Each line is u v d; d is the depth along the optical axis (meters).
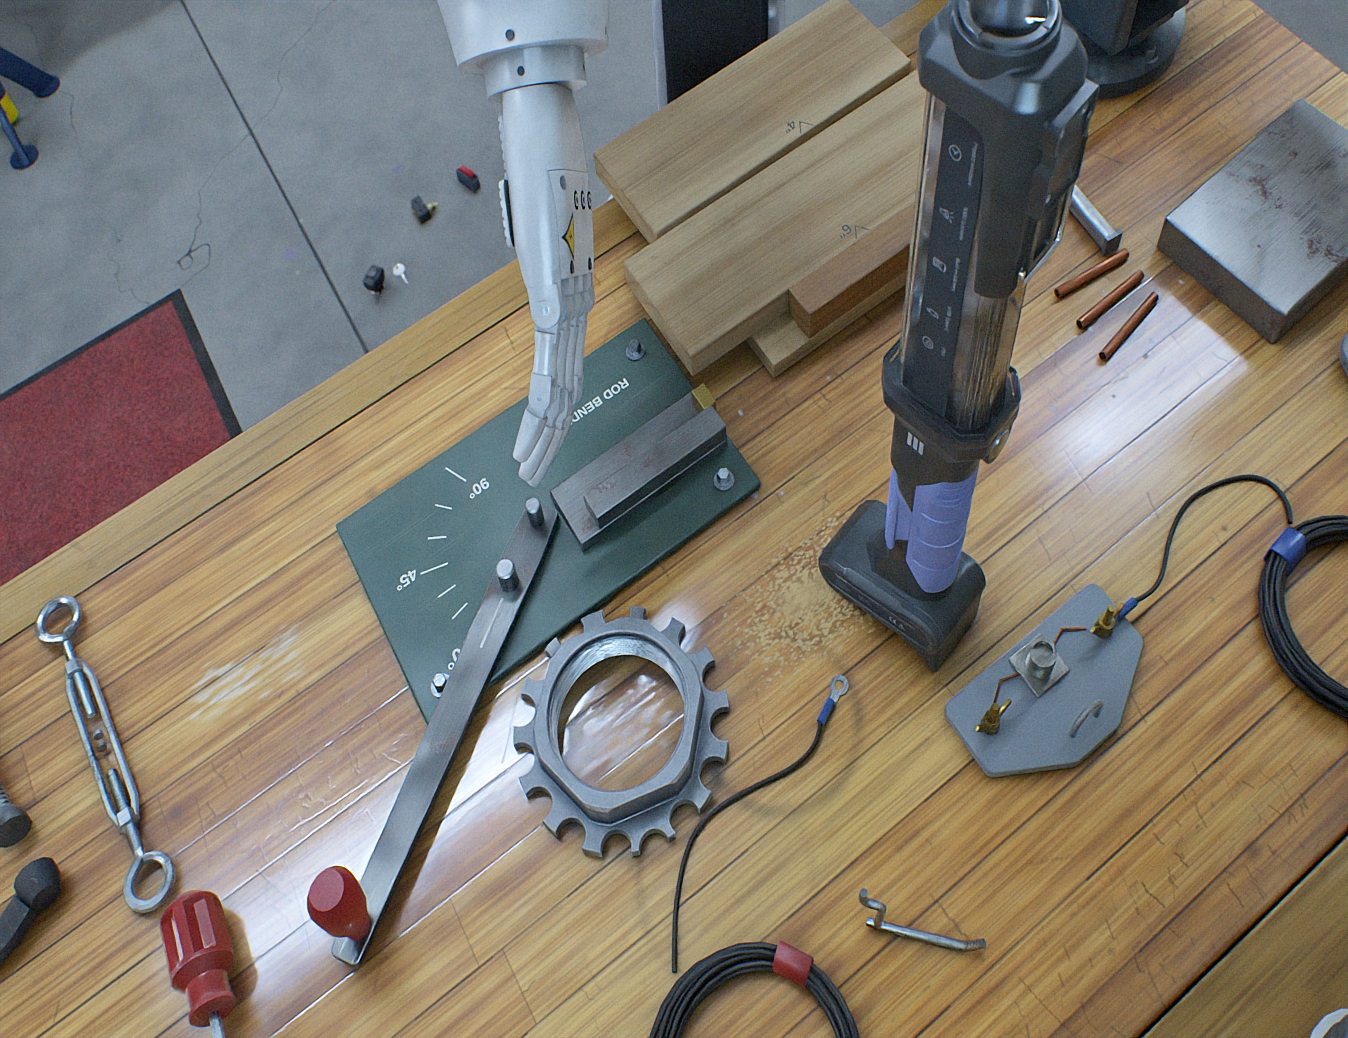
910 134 0.818
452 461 0.750
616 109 2.282
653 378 0.768
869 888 0.606
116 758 0.678
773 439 0.744
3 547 1.905
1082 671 0.645
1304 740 0.623
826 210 0.790
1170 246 0.779
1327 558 0.672
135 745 0.681
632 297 0.811
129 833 0.646
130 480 1.948
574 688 0.674
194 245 2.205
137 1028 0.605
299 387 2.018
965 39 0.382
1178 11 0.877
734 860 0.619
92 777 0.674
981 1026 0.570
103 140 2.370
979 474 0.719
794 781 0.637
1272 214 0.763
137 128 2.378
